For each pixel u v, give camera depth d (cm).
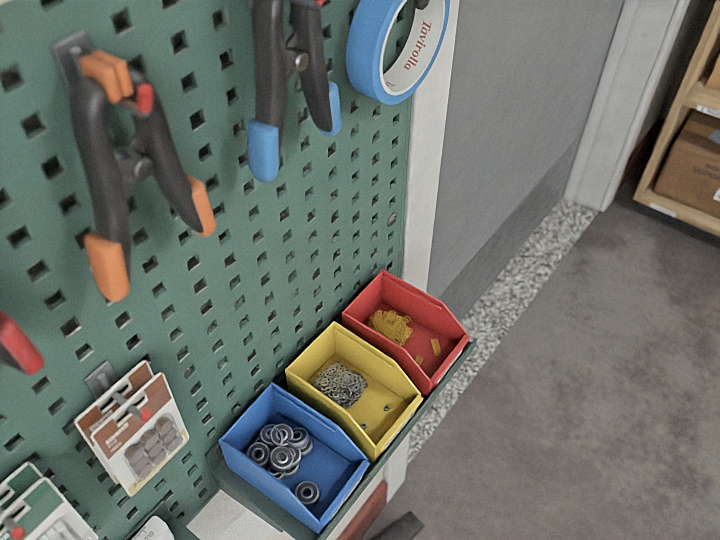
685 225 187.5
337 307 68.2
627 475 141.2
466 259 145.0
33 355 32.3
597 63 157.6
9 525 37.4
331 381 65.1
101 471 47.7
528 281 175.9
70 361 39.7
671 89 197.0
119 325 42.2
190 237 43.8
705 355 160.9
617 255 182.2
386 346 65.2
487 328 166.0
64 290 36.7
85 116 29.3
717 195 175.9
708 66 171.9
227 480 60.9
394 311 73.2
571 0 121.8
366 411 65.2
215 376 54.5
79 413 42.7
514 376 157.3
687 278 176.8
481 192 131.6
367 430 63.9
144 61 33.9
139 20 32.5
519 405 152.2
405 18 52.5
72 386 40.9
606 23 147.8
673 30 150.0
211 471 62.1
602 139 177.6
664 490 139.1
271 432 61.5
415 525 133.8
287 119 46.1
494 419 150.0
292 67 39.0
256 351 58.3
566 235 186.8
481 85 105.9
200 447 58.1
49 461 42.5
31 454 44.1
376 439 63.3
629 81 162.9
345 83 49.9
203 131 39.8
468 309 167.3
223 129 41.2
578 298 172.5
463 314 165.0
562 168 178.3
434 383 64.5
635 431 147.9
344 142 53.8
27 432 39.6
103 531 51.6
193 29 35.5
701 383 155.8
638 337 164.4
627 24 153.3
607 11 144.1
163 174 34.5
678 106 163.3
